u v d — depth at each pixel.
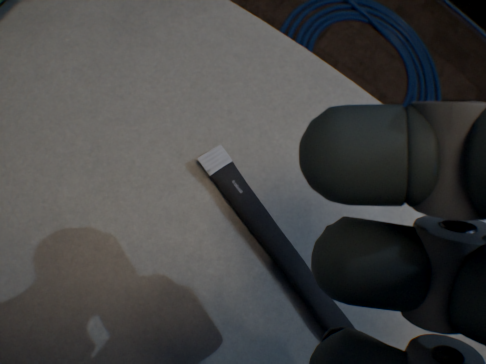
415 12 1.324
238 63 0.187
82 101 0.166
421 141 0.077
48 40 0.169
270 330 0.159
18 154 0.154
